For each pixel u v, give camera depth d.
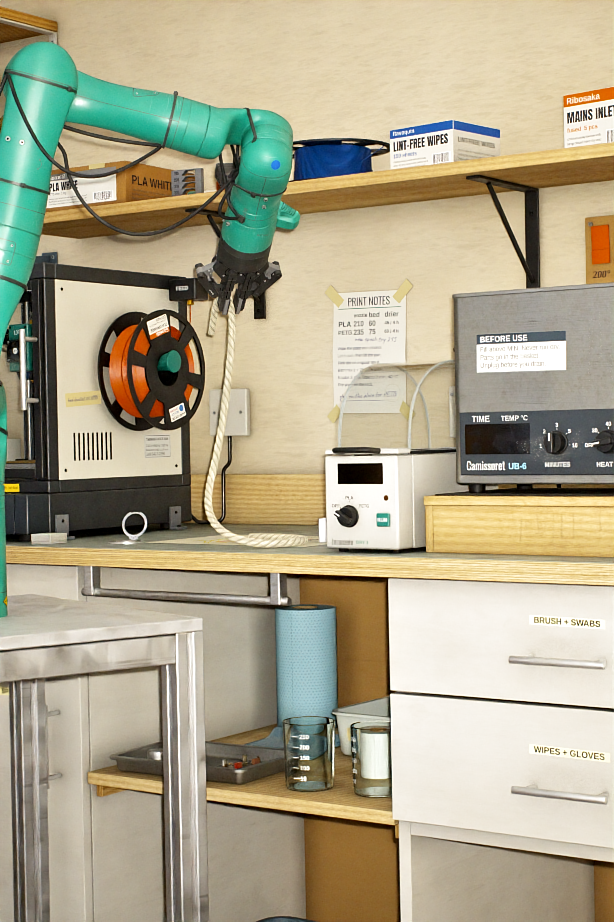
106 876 2.587
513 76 2.774
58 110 2.162
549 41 2.736
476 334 2.257
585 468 2.168
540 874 2.547
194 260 3.161
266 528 2.922
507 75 2.780
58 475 2.709
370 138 2.934
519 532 2.182
